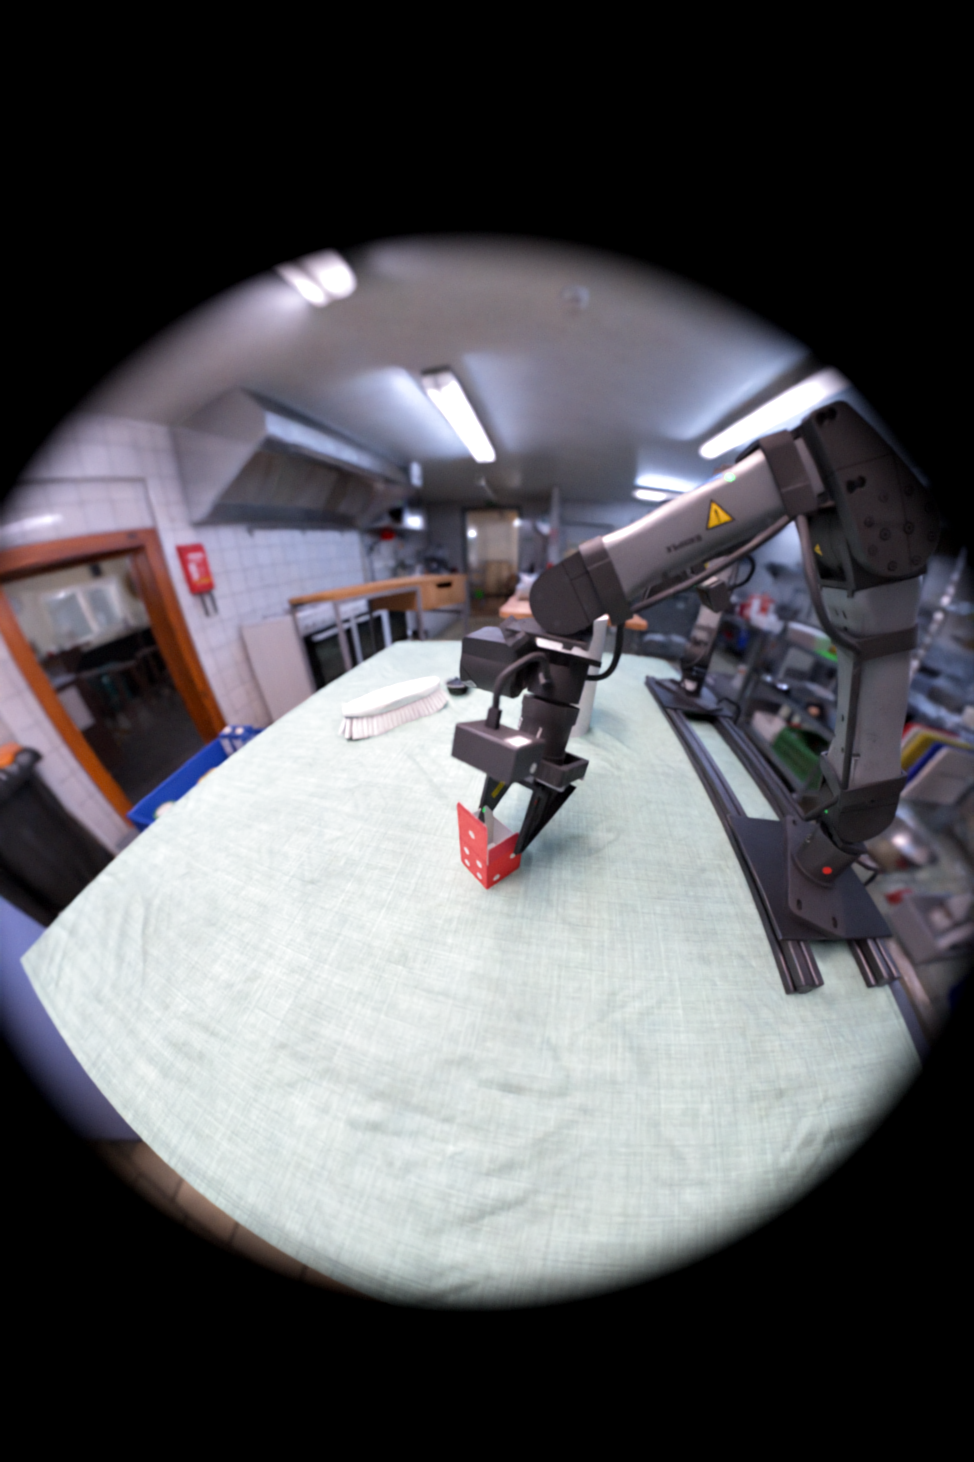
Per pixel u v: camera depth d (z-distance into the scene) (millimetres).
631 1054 192
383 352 808
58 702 838
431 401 1302
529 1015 229
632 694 772
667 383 907
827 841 230
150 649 2767
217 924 287
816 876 244
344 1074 187
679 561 178
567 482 3138
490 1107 170
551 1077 186
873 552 97
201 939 269
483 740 244
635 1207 101
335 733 639
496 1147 147
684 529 162
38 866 637
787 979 202
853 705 154
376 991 247
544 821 332
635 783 478
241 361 641
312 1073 184
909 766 655
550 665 274
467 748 257
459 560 5061
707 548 164
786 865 277
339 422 1410
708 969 239
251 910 307
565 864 361
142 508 973
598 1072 185
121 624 3223
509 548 7994
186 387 658
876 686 142
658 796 450
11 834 551
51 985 178
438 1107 171
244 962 256
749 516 136
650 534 174
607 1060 191
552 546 3861
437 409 1409
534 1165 135
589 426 1573
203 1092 153
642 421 1365
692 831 387
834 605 151
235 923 291
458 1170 134
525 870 358
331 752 578
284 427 1003
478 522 7679
